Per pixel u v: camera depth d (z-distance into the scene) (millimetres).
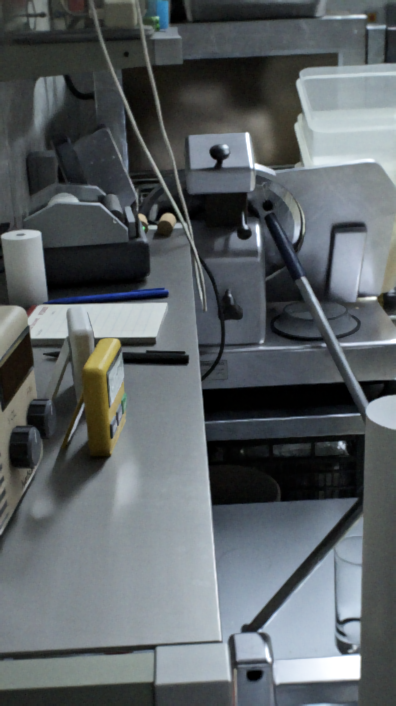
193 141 1495
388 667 247
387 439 223
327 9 8215
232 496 1909
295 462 1970
